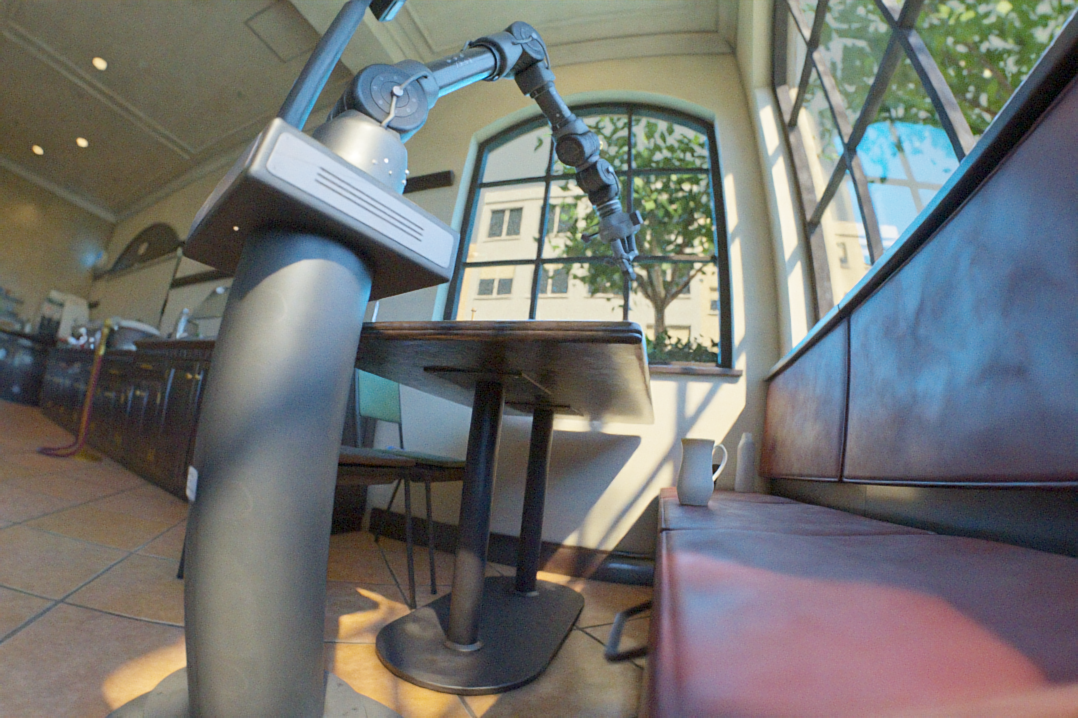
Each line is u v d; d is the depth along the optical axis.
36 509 0.842
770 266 1.742
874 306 0.685
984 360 0.348
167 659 0.506
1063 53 0.159
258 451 0.351
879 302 0.663
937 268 0.456
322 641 0.397
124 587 0.681
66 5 1.354
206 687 0.285
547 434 1.412
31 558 0.578
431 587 1.258
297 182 0.348
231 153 3.433
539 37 0.769
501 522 1.820
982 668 0.085
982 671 0.084
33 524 0.739
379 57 2.273
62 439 2.081
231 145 3.346
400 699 0.625
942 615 0.131
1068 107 0.180
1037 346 0.259
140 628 0.558
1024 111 0.233
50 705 0.266
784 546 0.340
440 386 1.195
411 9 2.072
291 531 0.363
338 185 0.387
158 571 0.842
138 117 2.697
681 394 1.734
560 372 0.827
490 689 0.689
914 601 0.153
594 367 0.753
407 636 0.864
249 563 0.328
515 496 1.831
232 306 0.377
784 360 1.309
